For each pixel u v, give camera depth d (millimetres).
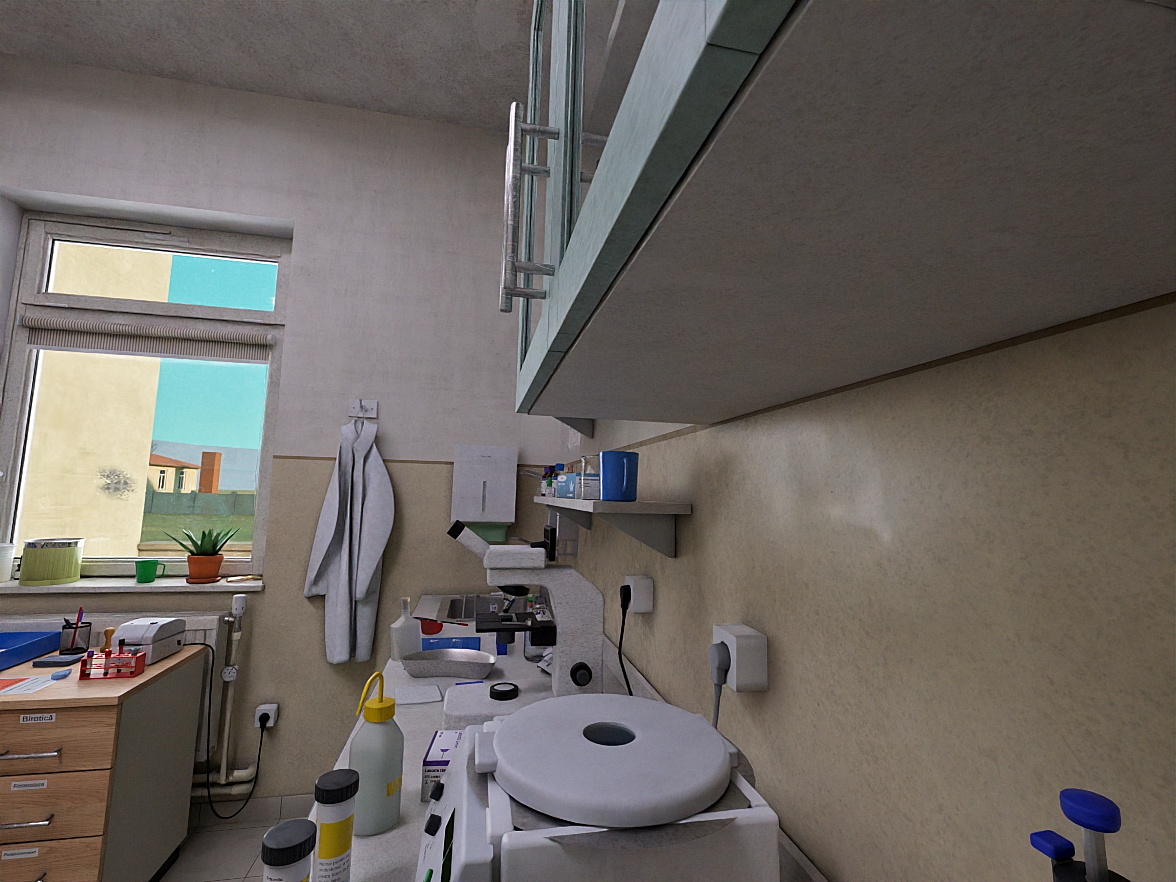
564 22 477
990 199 224
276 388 2544
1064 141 187
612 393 674
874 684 533
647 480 1268
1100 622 345
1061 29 143
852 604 569
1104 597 343
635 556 1333
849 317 373
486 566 1091
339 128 2552
